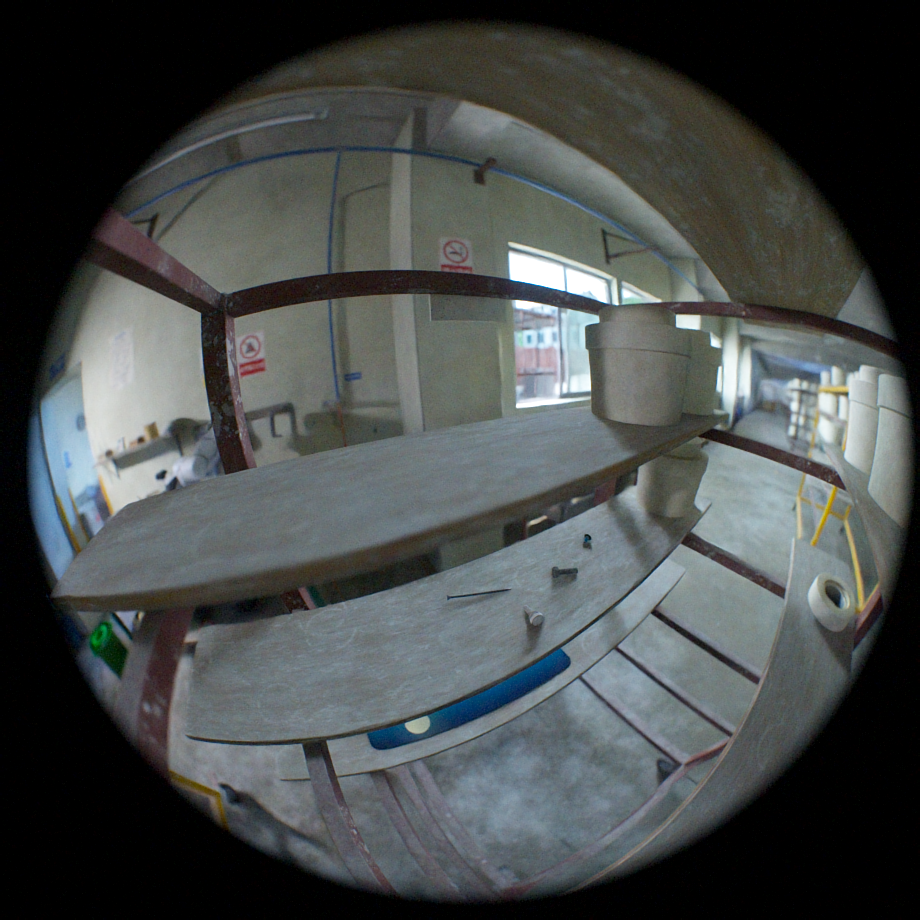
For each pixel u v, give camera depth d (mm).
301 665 247
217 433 247
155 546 102
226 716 131
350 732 174
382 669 263
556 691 395
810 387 2203
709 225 110
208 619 947
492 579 421
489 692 410
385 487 199
